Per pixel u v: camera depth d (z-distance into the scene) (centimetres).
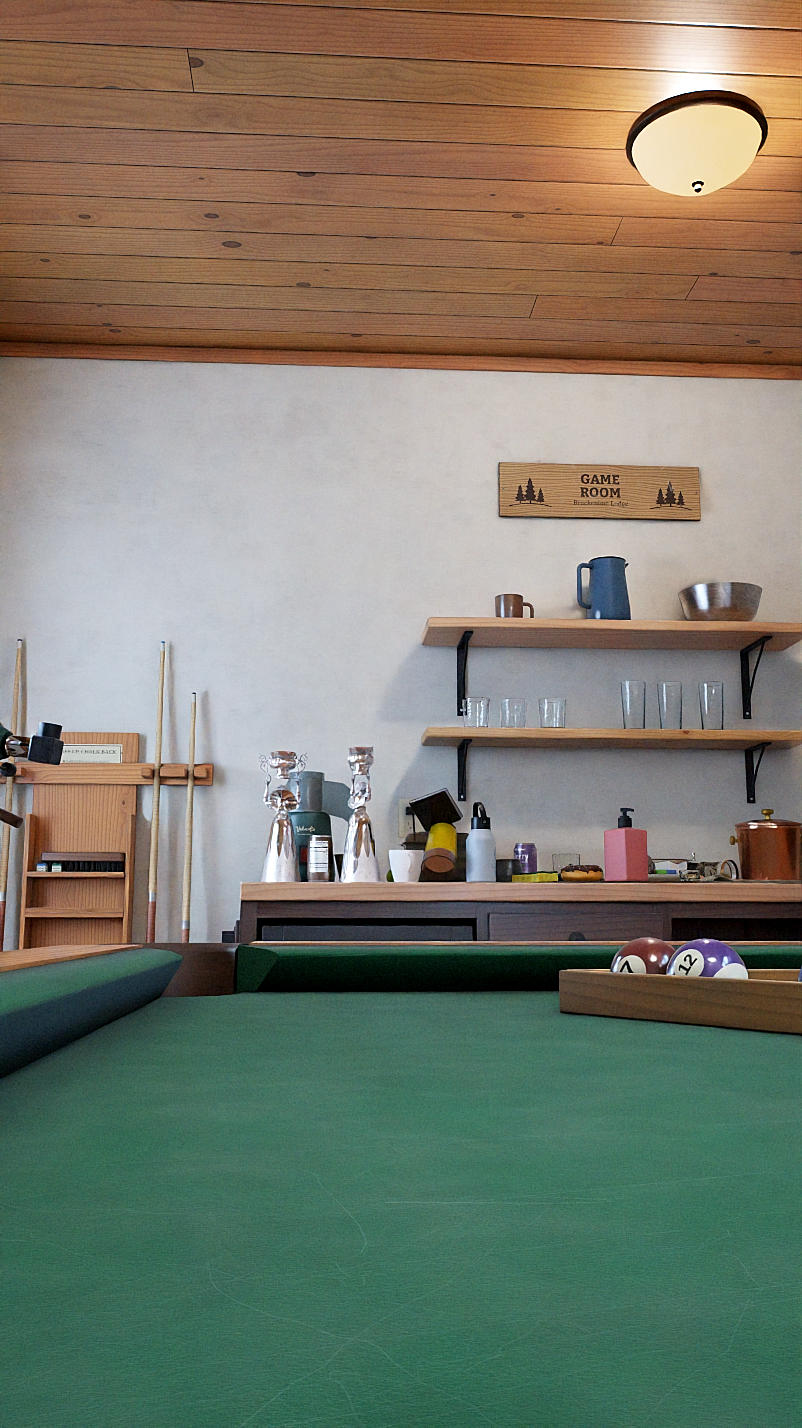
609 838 310.5
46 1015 57.0
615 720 370.3
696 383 390.5
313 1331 21.9
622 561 362.2
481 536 377.3
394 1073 58.1
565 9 238.6
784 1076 57.1
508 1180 34.5
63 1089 52.6
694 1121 44.5
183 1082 54.9
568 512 378.4
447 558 375.4
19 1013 50.2
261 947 121.7
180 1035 76.7
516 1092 51.8
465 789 363.1
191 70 255.9
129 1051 67.5
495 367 385.2
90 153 283.7
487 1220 29.9
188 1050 68.1
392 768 363.4
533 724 368.5
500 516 377.9
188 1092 51.7
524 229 314.9
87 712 360.3
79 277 338.7
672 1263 26.2
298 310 357.0
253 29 244.1
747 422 389.4
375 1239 28.1
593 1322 22.4
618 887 302.1
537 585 375.8
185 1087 53.3
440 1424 17.9
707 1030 80.4
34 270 335.1
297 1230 29.0
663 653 374.8
